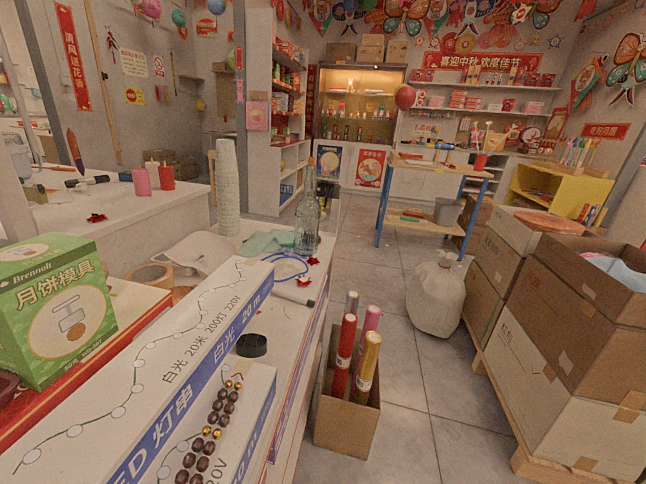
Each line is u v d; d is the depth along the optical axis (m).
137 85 3.567
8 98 4.742
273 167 2.888
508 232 1.229
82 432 0.253
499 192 3.676
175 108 4.302
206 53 4.492
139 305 0.438
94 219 0.651
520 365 0.998
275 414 0.398
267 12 2.371
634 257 0.918
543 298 0.938
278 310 0.610
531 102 3.567
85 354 0.342
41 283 0.281
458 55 3.693
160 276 0.677
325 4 3.832
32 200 0.726
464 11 3.486
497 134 3.483
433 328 1.450
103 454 0.239
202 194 1.008
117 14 3.161
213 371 0.381
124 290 0.471
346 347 0.875
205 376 0.361
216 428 0.310
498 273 1.250
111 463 0.233
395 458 0.947
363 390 0.842
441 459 0.954
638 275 0.812
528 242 1.078
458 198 2.660
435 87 3.895
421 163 2.353
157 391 0.295
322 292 0.978
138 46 3.492
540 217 1.223
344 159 4.126
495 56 3.602
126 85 3.413
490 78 3.704
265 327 0.558
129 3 3.283
